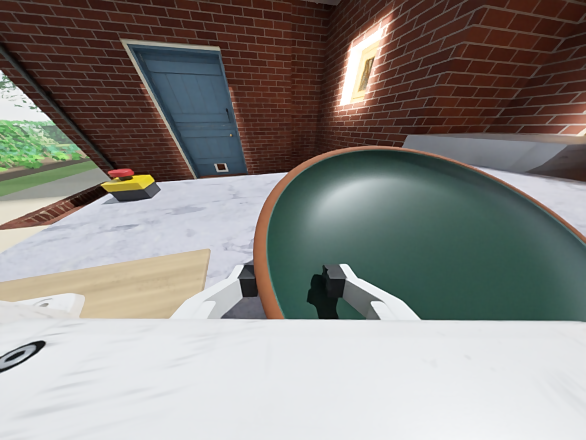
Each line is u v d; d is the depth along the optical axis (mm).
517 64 1079
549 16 920
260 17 1717
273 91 2213
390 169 160
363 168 155
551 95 1107
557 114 1101
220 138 2745
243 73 2011
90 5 1452
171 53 1902
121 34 1602
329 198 135
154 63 1951
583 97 1008
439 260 116
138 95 1947
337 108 2166
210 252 203
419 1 1072
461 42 929
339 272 84
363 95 1858
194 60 2019
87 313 132
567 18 947
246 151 2741
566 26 977
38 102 1810
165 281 158
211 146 2807
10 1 1359
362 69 1791
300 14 1877
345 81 1913
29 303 132
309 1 1709
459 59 980
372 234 121
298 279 94
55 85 1747
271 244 94
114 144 2255
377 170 158
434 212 141
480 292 107
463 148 729
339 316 89
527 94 1195
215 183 456
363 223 125
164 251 208
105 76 1779
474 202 152
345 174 149
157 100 2105
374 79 1528
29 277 164
